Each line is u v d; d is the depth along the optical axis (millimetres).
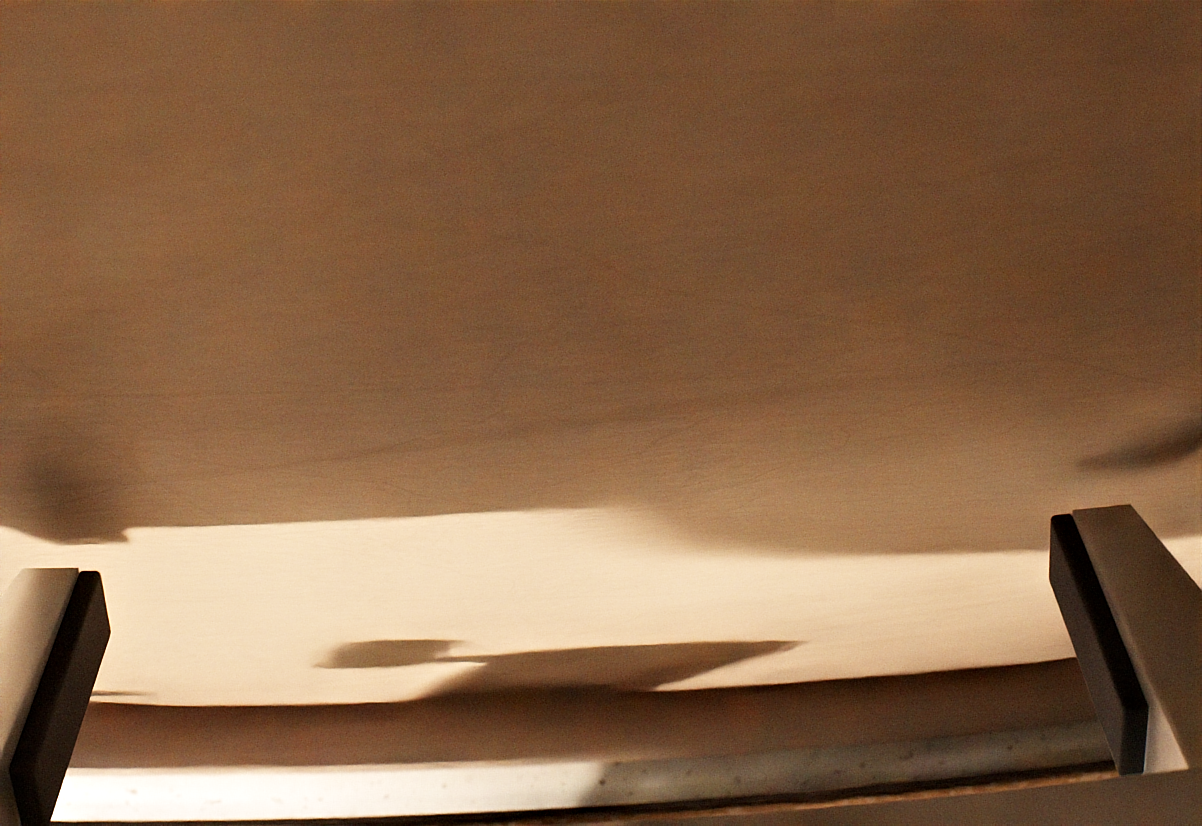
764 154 101
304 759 769
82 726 528
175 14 81
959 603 324
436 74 88
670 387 150
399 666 368
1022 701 695
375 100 91
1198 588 182
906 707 653
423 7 81
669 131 97
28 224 105
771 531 226
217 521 199
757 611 309
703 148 99
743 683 469
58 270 113
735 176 104
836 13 84
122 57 85
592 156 100
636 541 226
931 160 103
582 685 440
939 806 117
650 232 112
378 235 110
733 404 157
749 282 123
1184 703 164
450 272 117
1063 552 193
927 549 252
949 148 102
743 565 253
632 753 870
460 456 171
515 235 111
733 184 105
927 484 202
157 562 225
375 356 136
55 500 185
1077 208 113
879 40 87
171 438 159
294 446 164
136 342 130
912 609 326
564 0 82
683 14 84
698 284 123
